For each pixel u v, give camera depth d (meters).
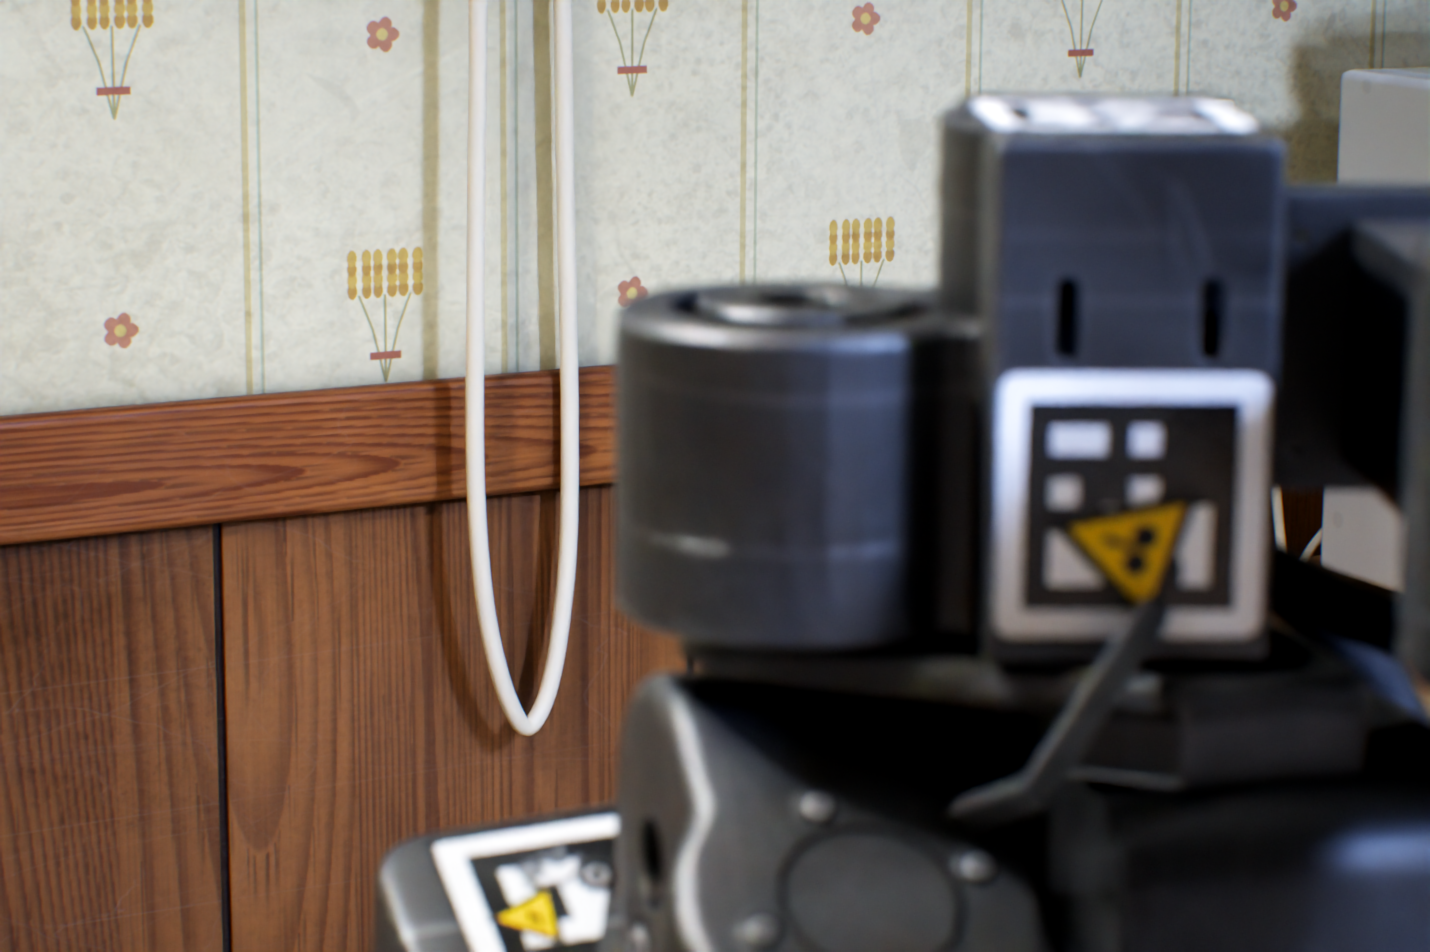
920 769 0.397
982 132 0.384
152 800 1.621
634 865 0.421
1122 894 0.367
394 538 1.655
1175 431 0.377
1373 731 0.401
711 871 0.382
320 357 1.619
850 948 0.378
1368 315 0.405
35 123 1.532
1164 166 0.371
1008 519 0.379
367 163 1.611
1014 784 0.370
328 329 1.618
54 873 1.605
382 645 1.663
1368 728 0.384
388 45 1.605
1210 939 0.371
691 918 0.378
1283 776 0.382
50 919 1.608
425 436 1.639
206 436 1.586
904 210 1.756
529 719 1.672
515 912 0.490
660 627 0.394
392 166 1.617
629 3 1.660
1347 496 1.790
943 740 0.401
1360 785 0.380
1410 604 0.345
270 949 1.665
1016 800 0.370
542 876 0.497
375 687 1.665
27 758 1.587
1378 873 0.374
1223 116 0.394
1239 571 0.380
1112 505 0.378
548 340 1.674
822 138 1.725
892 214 1.753
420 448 1.639
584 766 1.729
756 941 0.376
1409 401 0.345
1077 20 1.784
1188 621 0.381
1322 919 0.373
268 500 1.607
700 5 1.678
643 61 1.669
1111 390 0.376
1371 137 1.745
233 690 1.630
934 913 0.383
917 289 0.413
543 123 1.650
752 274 1.721
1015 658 0.382
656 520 0.392
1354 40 1.871
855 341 0.381
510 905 0.491
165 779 1.622
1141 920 0.368
